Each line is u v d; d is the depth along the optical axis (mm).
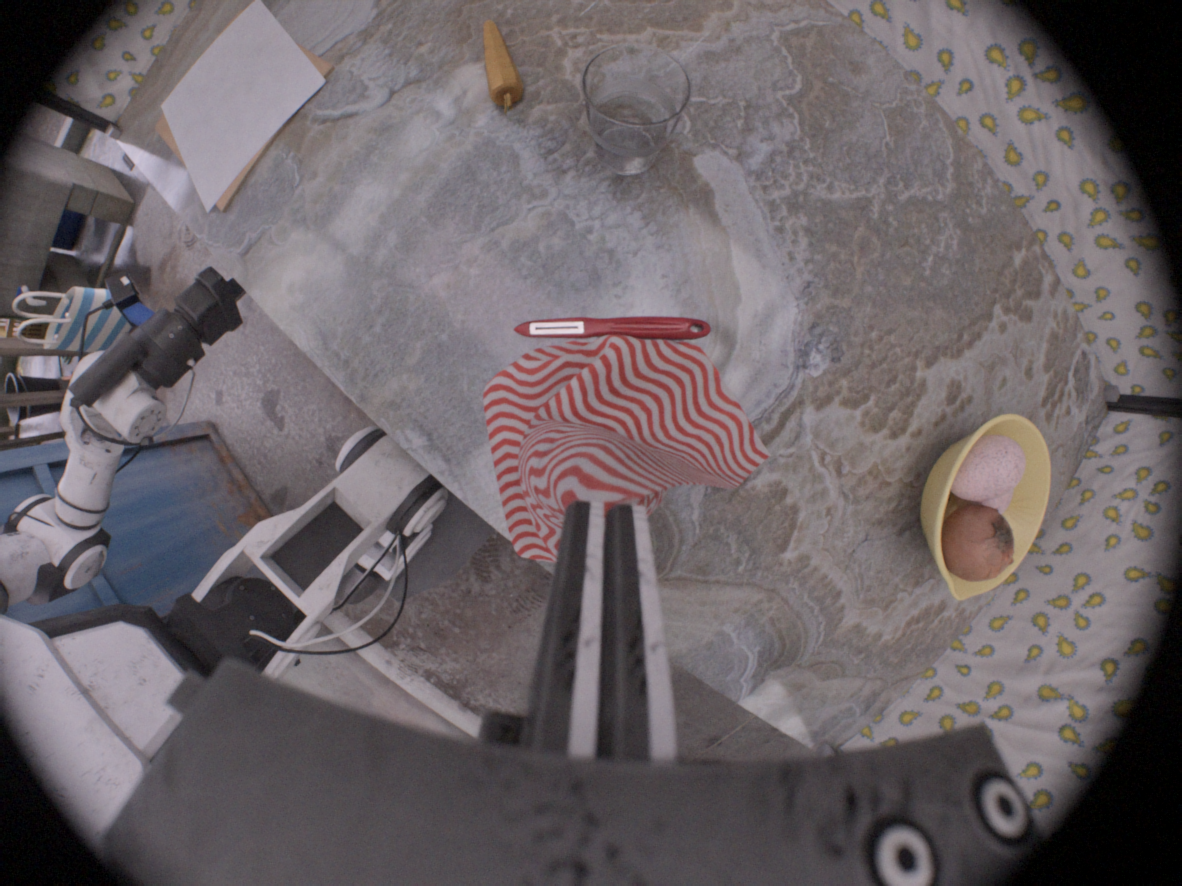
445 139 291
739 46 255
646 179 288
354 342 327
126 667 196
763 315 300
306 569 474
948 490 239
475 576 1240
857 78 248
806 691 356
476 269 310
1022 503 253
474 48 272
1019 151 205
